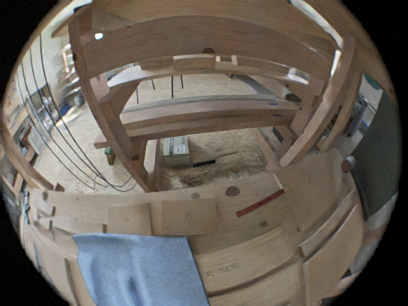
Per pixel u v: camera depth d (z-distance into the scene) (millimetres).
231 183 329
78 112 1435
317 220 216
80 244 161
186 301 115
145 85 1818
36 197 186
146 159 784
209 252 202
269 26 378
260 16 264
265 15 235
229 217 266
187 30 175
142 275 150
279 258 169
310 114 410
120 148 364
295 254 171
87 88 201
